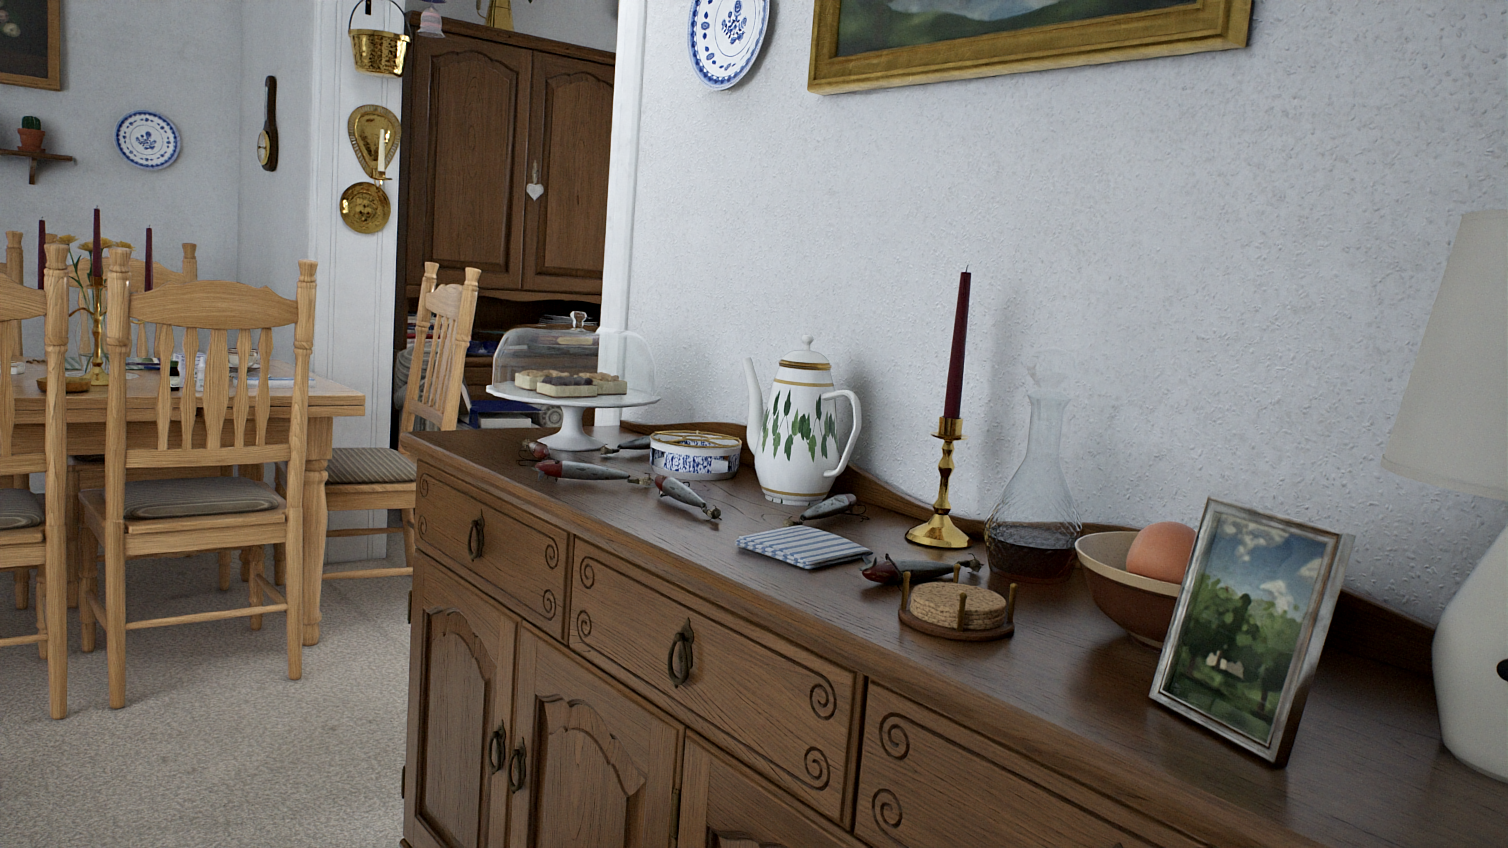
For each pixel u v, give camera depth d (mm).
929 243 1583
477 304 5453
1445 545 1062
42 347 4376
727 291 1968
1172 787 781
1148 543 1019
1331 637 1120
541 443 1762
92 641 3052
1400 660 1068
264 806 2310
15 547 2562
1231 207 1225
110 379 2602
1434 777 822
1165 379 1293
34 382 2883
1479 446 772
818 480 1590
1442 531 1064
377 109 3908
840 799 1089
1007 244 1472
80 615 3034
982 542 1462
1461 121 1044
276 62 4219
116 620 2692
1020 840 913
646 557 1322
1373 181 1107
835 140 1736
